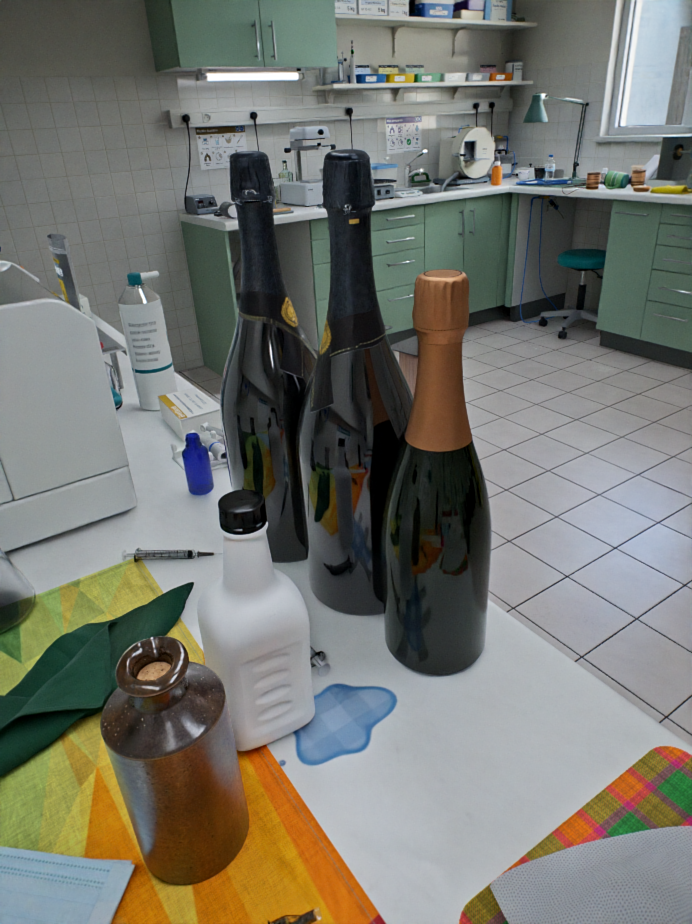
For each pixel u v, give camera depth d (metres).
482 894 0.378
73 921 0.369
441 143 4.283
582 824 0.412
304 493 0.563
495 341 4.155
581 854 0.393
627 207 3.505
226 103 3.514
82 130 3.174
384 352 0.512
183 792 0.352
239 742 0.459
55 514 0.716
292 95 3.704
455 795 0.435
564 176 4.429
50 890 0.384
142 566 0.679
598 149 4.166
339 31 3.732
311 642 0.570
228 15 3.058
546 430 2.961
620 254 3.622
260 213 0.546
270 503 0.634
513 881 0.377
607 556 2.108
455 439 0.449
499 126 4.642
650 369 3.585
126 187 3.382
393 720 0.492
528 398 3.302
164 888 0.389
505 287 4.441
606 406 3.168
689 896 0.354
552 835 0.407
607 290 3.759
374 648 0.560
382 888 0.385
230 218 3.267
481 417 3.122
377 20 3.631
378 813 0.426
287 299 0.588
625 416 3.055
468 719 0.489
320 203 3.578
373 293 0.498
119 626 0.591
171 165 3.468
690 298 3.369
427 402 0.442
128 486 0.754
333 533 0.554
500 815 0.421
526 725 0.482
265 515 0.421
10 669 0.556
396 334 4.114
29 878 0.390
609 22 3.871
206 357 3.922
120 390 1.152
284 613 0.434
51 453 0.689
